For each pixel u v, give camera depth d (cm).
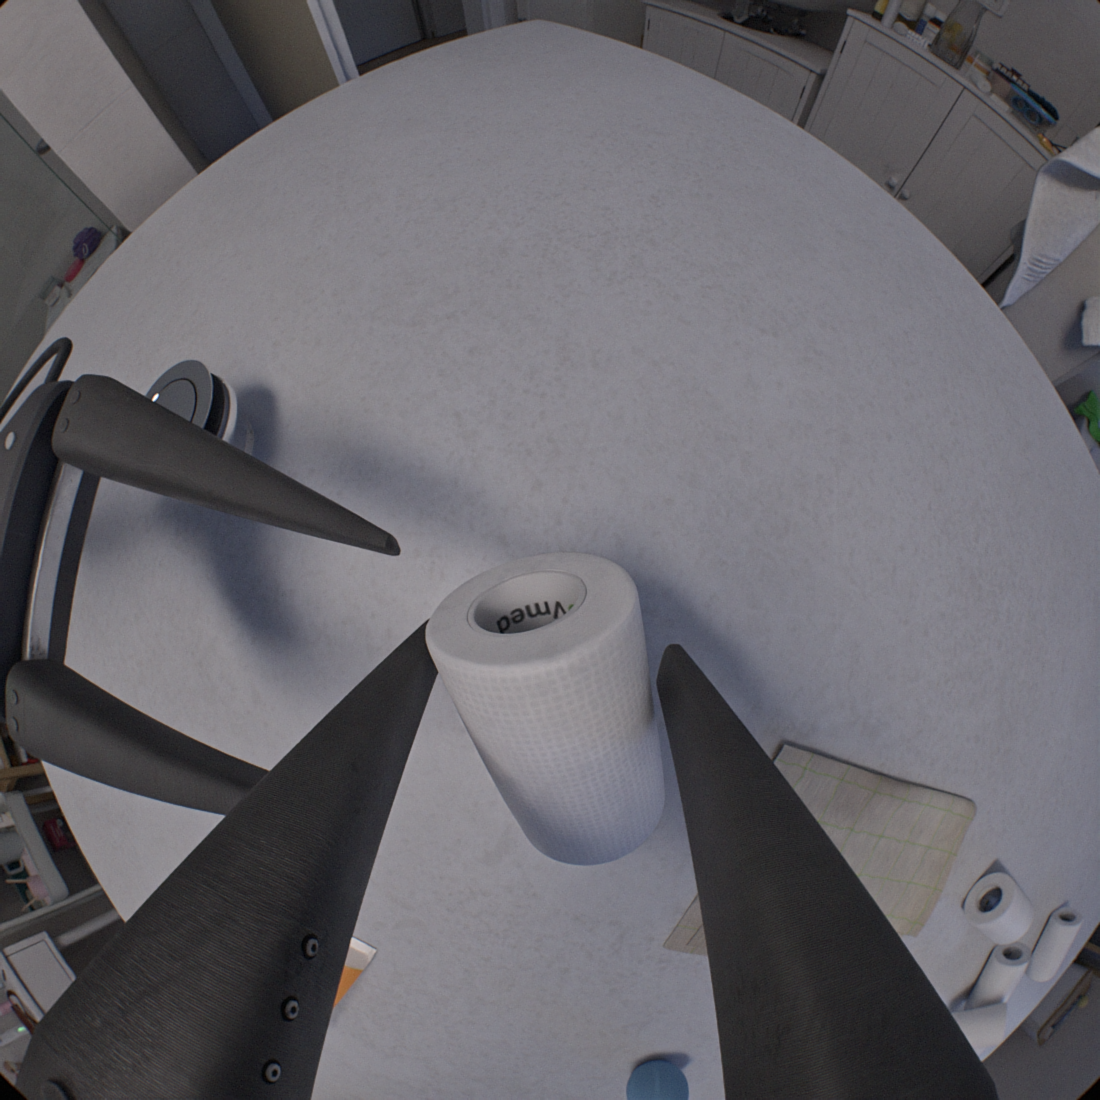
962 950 14.6
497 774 9.0
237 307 25.7
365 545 9.9
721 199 26.0
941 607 20.3
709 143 27.6
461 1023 16.5
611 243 25.1
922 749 18.8
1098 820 14.6
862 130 58.3
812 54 53.4
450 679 8.0
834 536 21.3
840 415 22.5
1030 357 23.4
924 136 46.4
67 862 55.6
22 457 6.7
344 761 5.8
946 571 20.6
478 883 18.7
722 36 60.6
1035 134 24.9
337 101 32.1
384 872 18.8
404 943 17.9
